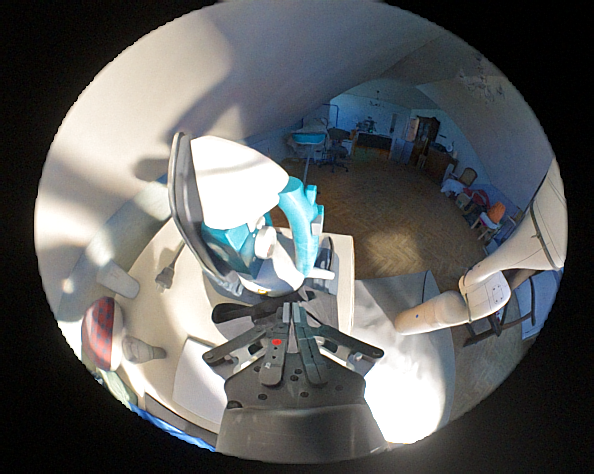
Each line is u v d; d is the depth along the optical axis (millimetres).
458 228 1493
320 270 227
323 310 193
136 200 302
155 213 399
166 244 292
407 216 1651
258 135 1080
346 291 229
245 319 174
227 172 92
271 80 370
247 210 102
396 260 1156
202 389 71
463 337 447
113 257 215
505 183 763
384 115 4165
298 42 157
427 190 2381
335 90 1242
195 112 269
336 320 190
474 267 128
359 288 415
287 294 202
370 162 3375
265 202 103
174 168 95
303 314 128
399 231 1439
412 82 1205
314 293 212
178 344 128
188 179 101
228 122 505
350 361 65
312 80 593
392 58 517
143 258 248
